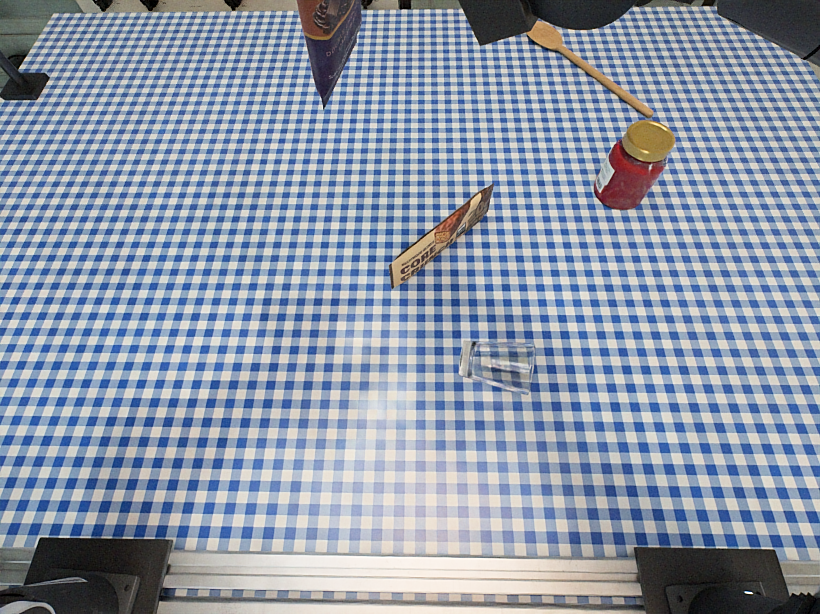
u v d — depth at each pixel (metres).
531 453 0.480
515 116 0.715
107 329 0.557
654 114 0.712
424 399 0.509
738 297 0.561
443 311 0.559
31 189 0.664
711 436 0.485
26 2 1.087
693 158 0.668
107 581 0.397
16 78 0.740
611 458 0.476
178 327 0.556
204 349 0.542
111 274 0.593
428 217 0.627
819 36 0.082
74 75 0.782
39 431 0.500
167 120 0.726
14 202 0.653
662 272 0.579
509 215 0.626
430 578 0.404
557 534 0.445
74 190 0.661
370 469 0.476
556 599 0.420
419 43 0.805
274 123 0.718
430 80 0.759
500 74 0.763
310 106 0.735
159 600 0.399
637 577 0.405
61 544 0.416
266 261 0.598
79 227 0.630
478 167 0.667
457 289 0.573
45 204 0.650
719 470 0.469
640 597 0.420
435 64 0.778
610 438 0.486
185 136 0.708
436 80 0.759
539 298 0.565
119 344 0.547
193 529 0.453
